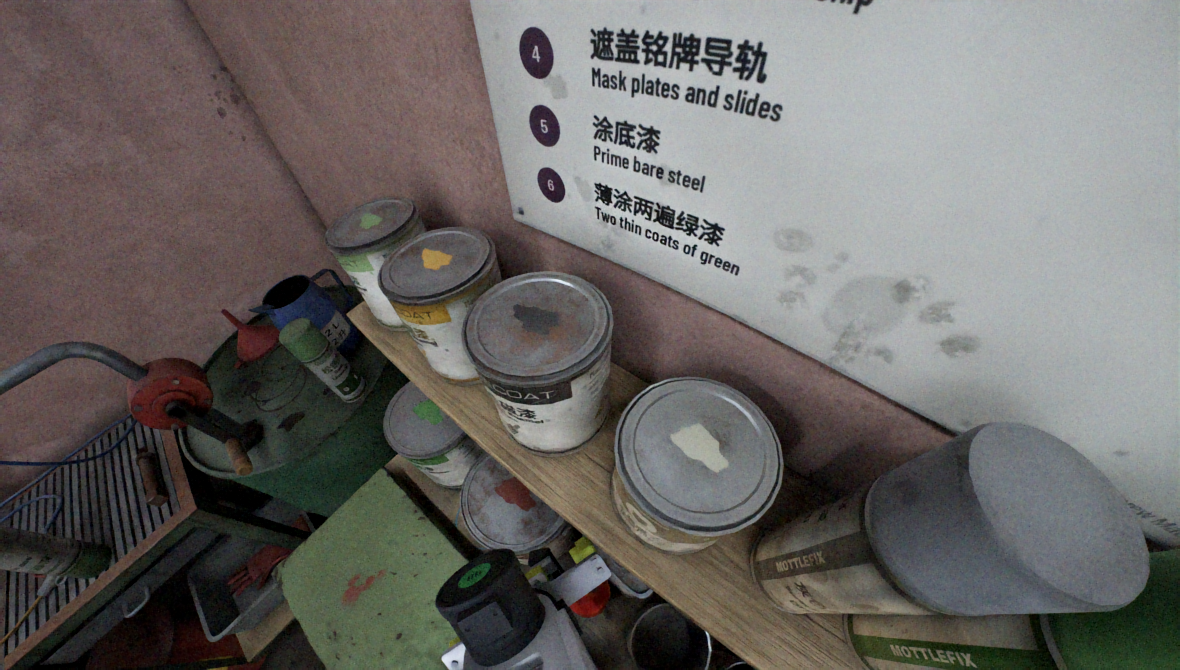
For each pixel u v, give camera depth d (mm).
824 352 193
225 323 859
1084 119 75
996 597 86
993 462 93
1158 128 65
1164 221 74
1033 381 124
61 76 446
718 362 269
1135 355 95
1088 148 78
